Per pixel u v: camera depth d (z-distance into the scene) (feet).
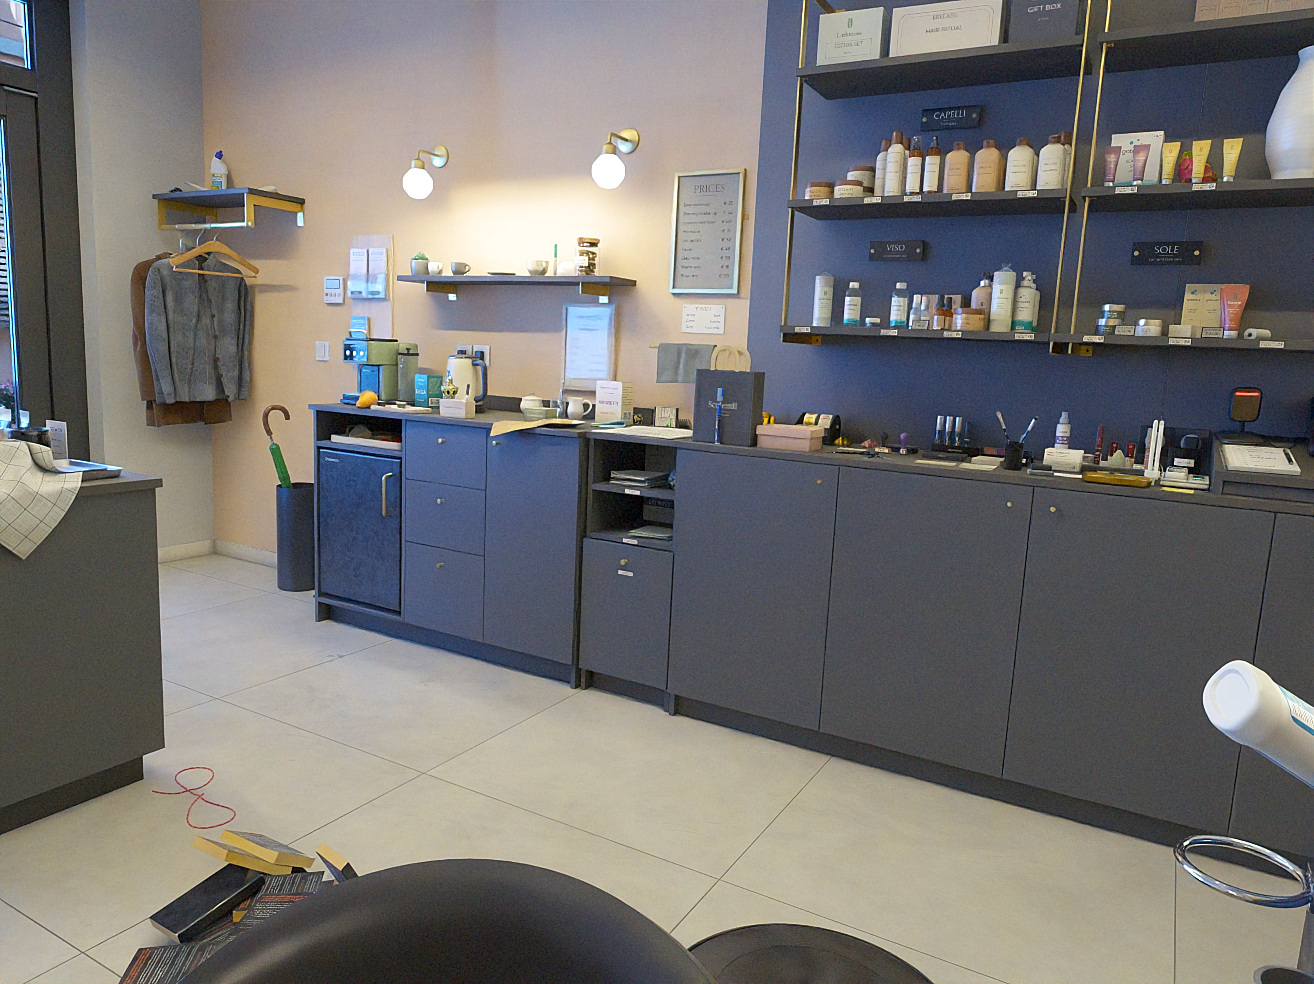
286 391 14.479
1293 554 6.769
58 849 6.731
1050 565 7.620
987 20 8.250
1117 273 8.465
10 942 5.701
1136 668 7.379
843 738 8.868
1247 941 6.308
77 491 6.925
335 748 8.589
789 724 9.141
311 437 14.303
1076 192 8.562
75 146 13.524
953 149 8.470
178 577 14.206
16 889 6.234
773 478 8.782
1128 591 7.347
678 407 10.993
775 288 10.148
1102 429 8.294
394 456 11.556
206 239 15.059
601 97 11.064
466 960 2.265
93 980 5.406
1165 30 7.306
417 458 11.084
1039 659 7.744
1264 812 7.040
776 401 10.286
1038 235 8.763
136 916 6.010
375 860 6.783
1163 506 7.159
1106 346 8.575
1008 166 8.232
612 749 8.850
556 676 10.623
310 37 13.385
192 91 14.566
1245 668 2.368
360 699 9.775
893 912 6.447
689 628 9.429
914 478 8.107
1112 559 7.381
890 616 8.352
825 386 9.982
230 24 14.213
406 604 11.445
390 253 13.002
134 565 7.434
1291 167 7.191
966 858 7.198
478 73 11.942
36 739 6.926
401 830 7.214
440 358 12.797
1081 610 7.538
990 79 8.674
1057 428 8.595
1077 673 7.605
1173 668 7.246
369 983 2.284
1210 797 7.213
